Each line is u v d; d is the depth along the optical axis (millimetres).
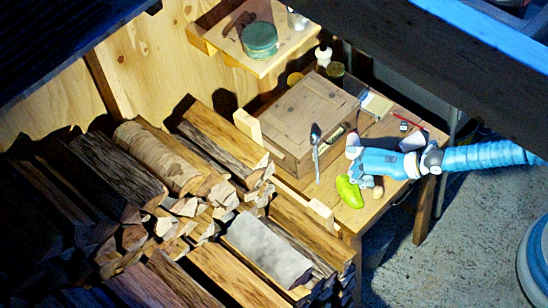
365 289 3315
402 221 3496
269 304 2181
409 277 3329
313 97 2705
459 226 3454
